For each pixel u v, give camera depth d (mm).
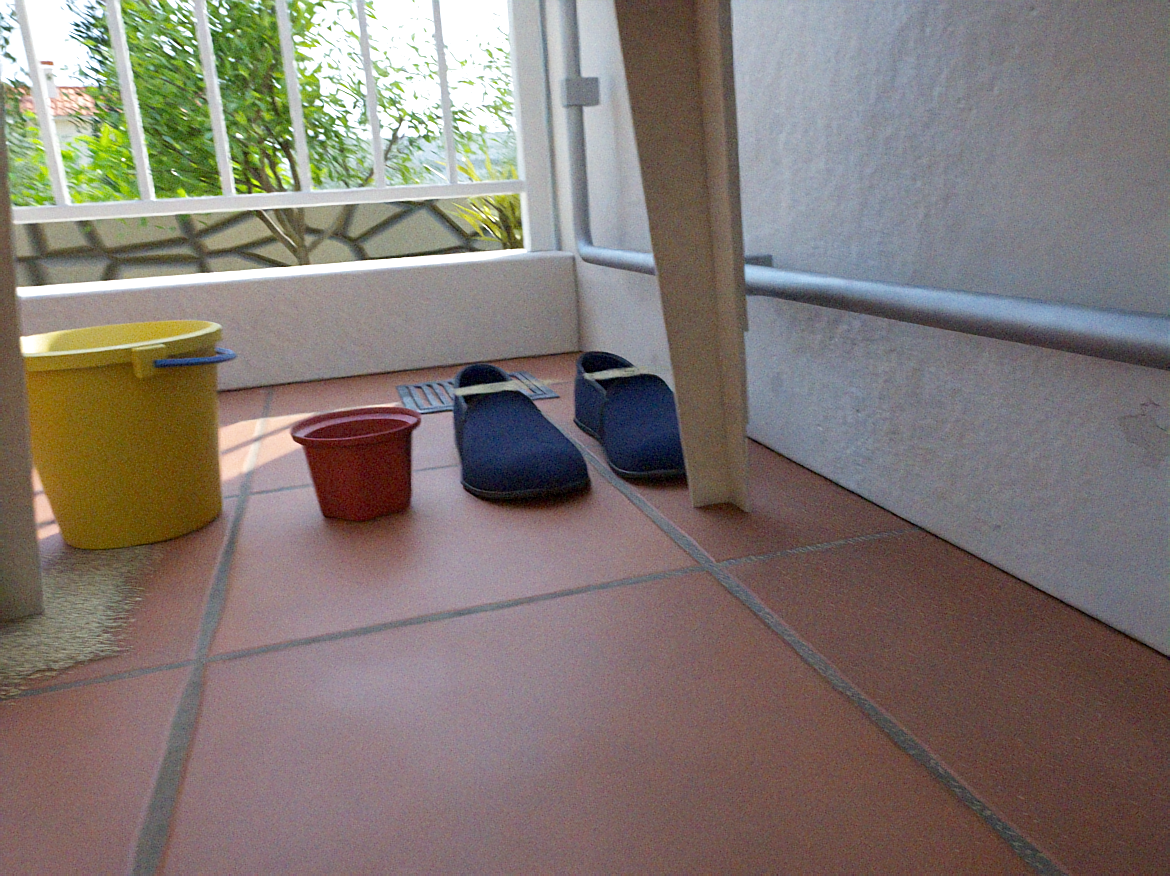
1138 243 401
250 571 589
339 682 443
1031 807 327
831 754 364
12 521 517
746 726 386
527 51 1292
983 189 490
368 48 1242
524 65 1296
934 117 520
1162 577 413
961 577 516
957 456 541
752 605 497
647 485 713
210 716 420
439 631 490
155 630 512
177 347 620
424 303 1258
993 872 297
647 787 351
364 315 1237
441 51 1271
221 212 2883
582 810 340
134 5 2122
